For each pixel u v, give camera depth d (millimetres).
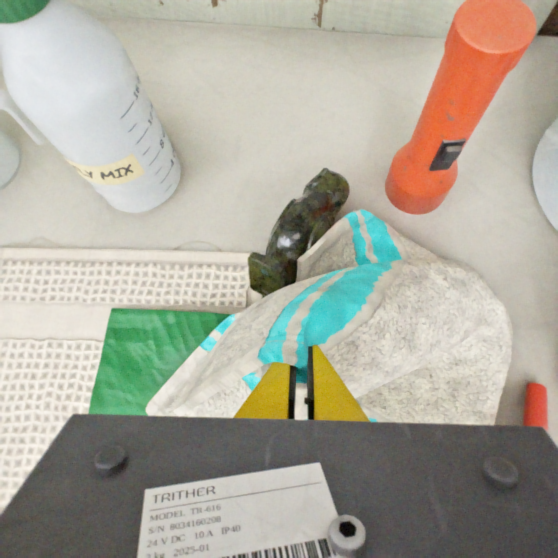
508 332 273
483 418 265
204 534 74
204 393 177
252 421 99
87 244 357
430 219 347
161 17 425
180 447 92
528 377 306
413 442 93
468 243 339
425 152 286
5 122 401
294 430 96
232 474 86
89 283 343
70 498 81
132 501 80
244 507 78
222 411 288
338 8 387
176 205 364
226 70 405
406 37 406
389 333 203
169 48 418
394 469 86
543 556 70
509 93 380
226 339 219
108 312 334
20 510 79
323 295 188
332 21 401
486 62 207
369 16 391
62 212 368
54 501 80
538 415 277
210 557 70
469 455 89
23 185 379
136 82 272
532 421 276
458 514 77
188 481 84
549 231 339
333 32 413
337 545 70
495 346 277
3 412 315
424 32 398
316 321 172
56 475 86
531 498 80
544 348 311
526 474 85
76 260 350
